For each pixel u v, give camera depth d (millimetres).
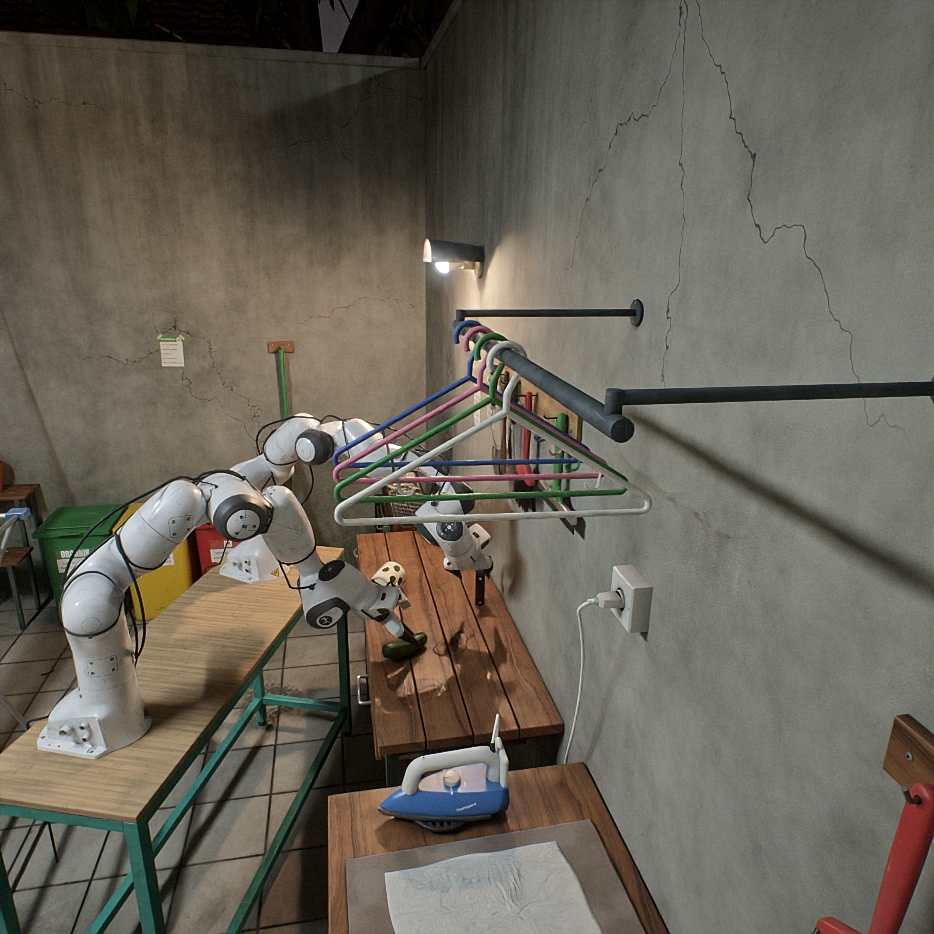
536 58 1610
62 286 3265
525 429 1696
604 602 1162
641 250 1121
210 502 1452
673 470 1049
